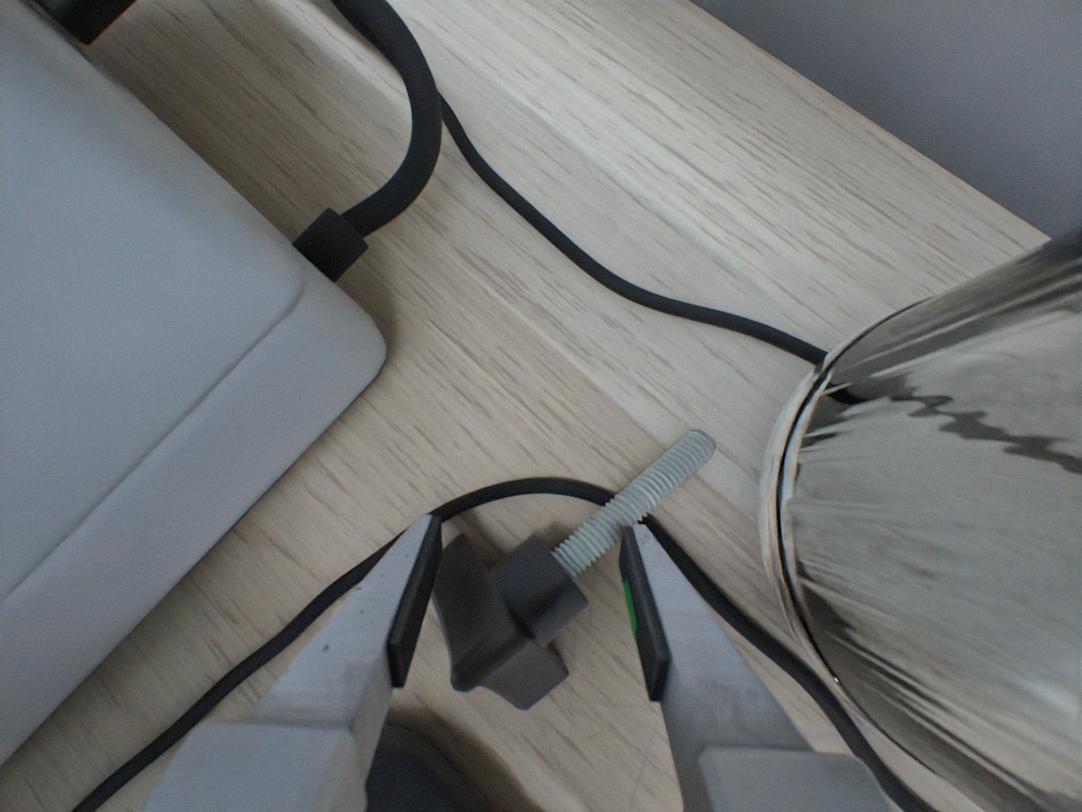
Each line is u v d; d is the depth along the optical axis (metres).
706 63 0.125
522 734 0.105
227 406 0.075
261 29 0.140
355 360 0.097
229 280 0.059
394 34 0.094
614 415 0.114
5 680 0.082
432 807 0.090
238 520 0.118
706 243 0.118
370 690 0.063
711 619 0.074
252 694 0.111
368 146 0.131
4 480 0.055
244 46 0.140
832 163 0.118
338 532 0.115
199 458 0.079
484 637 0.075
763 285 0.115
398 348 0.121
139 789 0.111
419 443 0.117
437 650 0.109
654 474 0.102
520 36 0.132
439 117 0.097
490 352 0.119
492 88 0.130
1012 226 0.112
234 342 0.067
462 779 0.098
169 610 0.116
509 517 0.112
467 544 0.104
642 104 0.125
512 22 0.133
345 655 0.066
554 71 0.129
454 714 0.107
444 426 0.117
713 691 0.062
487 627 0.078
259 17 0.141
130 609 0.097
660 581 0.081
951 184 0.115
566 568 0.095
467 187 0.126
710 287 0.116
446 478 0.115
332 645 0.067
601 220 0.121
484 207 0.125
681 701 0.063
